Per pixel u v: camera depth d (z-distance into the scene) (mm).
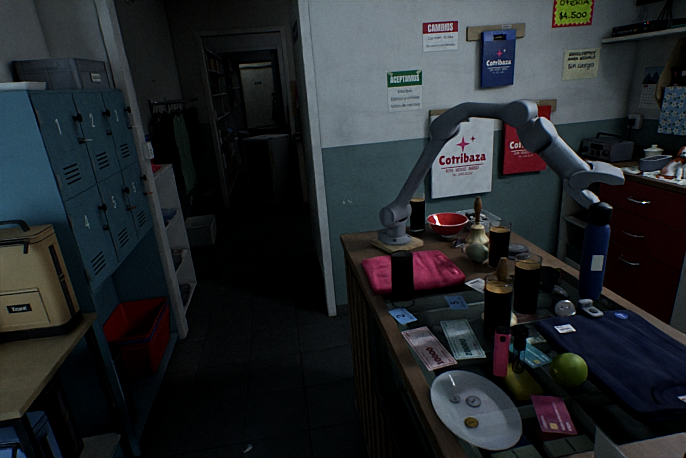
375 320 1189
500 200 2781
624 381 760
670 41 2391
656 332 882
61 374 1663
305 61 2297
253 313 2948
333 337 2598
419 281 1176
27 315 1365
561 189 2833
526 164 2669
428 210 2716
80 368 1668
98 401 1728
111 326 2343
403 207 1416
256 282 3412
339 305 2825
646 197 2149
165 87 4324
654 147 2395
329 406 2046
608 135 2763
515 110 1047
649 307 2215
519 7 2406
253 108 12544
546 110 2575
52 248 1367
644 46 2555
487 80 2454
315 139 2441
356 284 1416
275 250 4043
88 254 1591
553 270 1177
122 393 1742
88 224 1620
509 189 2767
